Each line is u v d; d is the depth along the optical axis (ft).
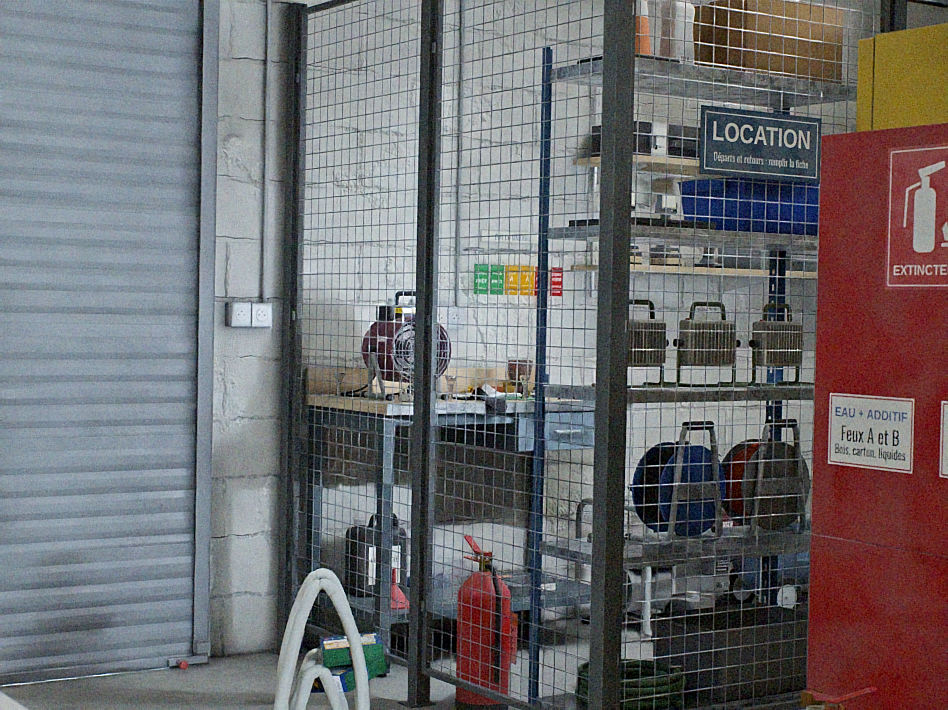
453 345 19.789
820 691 9.582
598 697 13.707
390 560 17.345
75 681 16.886
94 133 17.109
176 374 17.621
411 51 19.325
